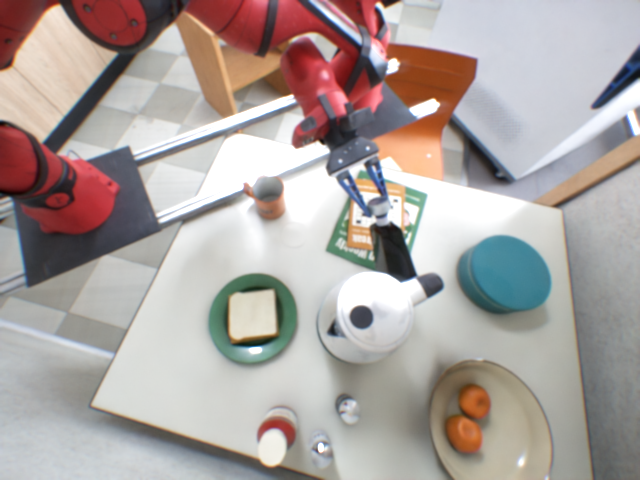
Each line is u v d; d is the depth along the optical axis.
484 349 0.629
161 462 0.489
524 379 0.608
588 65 1.098
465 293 0.673
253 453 0.537
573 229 0.781
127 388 0.571
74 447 0.459
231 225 0.725
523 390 0.552
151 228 0.673
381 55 0.530
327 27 0.458
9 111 1.347
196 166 1.675
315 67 0.496
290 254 0.700
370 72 0.534
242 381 0.584
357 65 0.519
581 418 0.583
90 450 0.464
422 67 1.001
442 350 0.624
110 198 0.685
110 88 1.898
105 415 0.615
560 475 0.543
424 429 0.563
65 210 0.599
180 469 0.484
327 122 0.497
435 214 0.763
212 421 0.554
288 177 0.791
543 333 0.648
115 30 0.321
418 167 1.177
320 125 0.495
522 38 1.255
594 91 1.115
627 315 0.593
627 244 0.629
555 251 0.733
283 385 0.584
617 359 0.591
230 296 0.619
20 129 0.497
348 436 0.553
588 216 0.745
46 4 0.348
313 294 0.662
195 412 0.559
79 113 1.738
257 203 0.663
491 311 0.653
